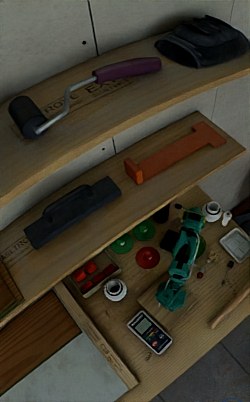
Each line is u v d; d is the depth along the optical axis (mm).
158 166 755
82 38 420
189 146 782
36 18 339
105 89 433
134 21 451
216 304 1027
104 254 1066
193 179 757
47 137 391
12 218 686
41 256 665
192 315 1010
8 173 367
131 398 907
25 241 676
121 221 705
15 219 697
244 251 1091
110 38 456
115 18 422
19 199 654
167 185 746
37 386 880
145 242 1093
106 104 419
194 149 779
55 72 448
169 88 438
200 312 1015
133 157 774
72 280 1013
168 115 787
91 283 996
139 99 425
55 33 380
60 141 389
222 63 477
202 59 448
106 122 404
